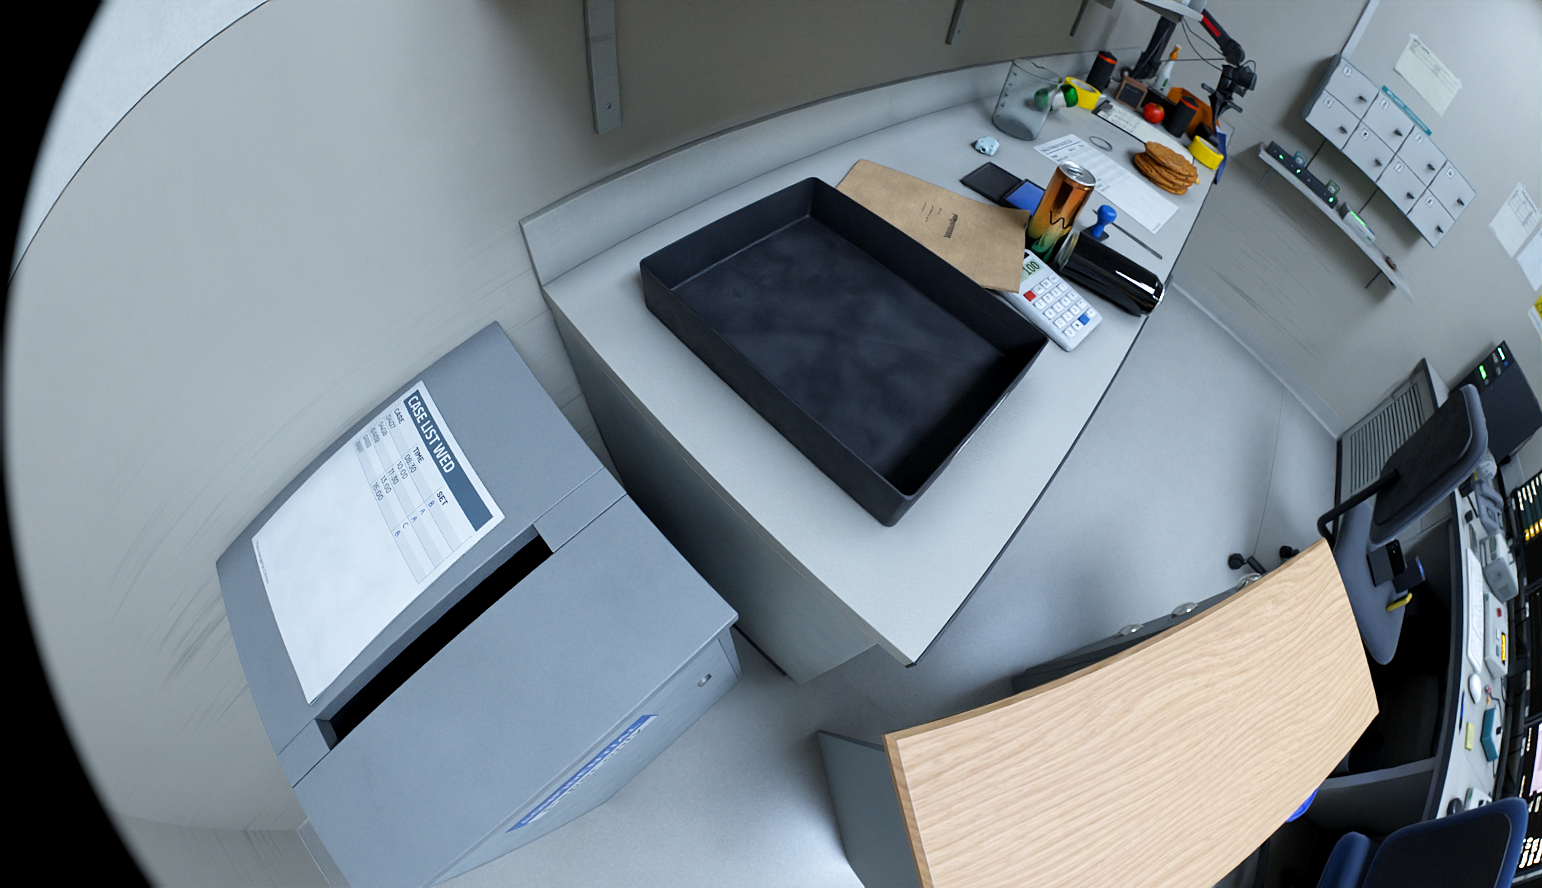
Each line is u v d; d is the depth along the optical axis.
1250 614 0.583
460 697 0.296
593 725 0.317
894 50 0.723
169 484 0.177
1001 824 0.407
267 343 0.259
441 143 0.323
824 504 0.442
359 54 0.205
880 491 0.405
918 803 0.414
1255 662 0.540
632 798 0.894
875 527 0.439
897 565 0.423
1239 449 1.834
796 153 0.717
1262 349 2.197
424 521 0.364
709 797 0.936
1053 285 0.647
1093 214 0.821
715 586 0.900
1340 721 0.487
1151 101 1.323
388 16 0.204
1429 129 0.984
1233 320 2.247
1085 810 0.420
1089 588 1.390
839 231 0.632
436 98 0.291
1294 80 1.374
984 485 0.481
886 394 0.514
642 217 0.575
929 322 0.580
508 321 0.521
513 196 0.426
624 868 0.787
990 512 0.466
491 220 0.422
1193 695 0.508
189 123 0.098
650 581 0.391
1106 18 1.266
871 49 0.683
